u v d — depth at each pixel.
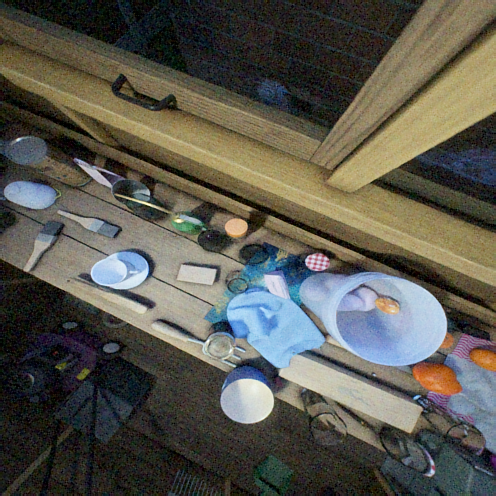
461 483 0.362
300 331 0.460
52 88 0.233
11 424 0.981
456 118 0.099
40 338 1.139
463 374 0.440
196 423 1.204
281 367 0.421
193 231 0.469
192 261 0.496
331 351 0.460
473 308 0.388
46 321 1.306
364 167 0.161
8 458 0.868
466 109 0.094
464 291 0.422
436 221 0.203
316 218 0.386
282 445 1.182
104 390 0.958
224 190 0.475
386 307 0.345
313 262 0.409
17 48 0.242
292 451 1.177
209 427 1.200
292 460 1.169
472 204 0.206
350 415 0.430
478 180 0.903
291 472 1.158
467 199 0.207
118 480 0.954
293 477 1.155
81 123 0.381
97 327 1.298
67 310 1.317
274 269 0.490
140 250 0.501
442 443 0.416
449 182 0.984
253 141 0.219
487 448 0.417
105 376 1.037
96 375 0.987
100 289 0.455
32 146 0.412
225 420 1.205
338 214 0.223
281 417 1.206
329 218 0.357
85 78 0.234
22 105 0.532
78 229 0.511
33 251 0.503
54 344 1.134
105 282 0.425
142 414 1.214
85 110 0.254
